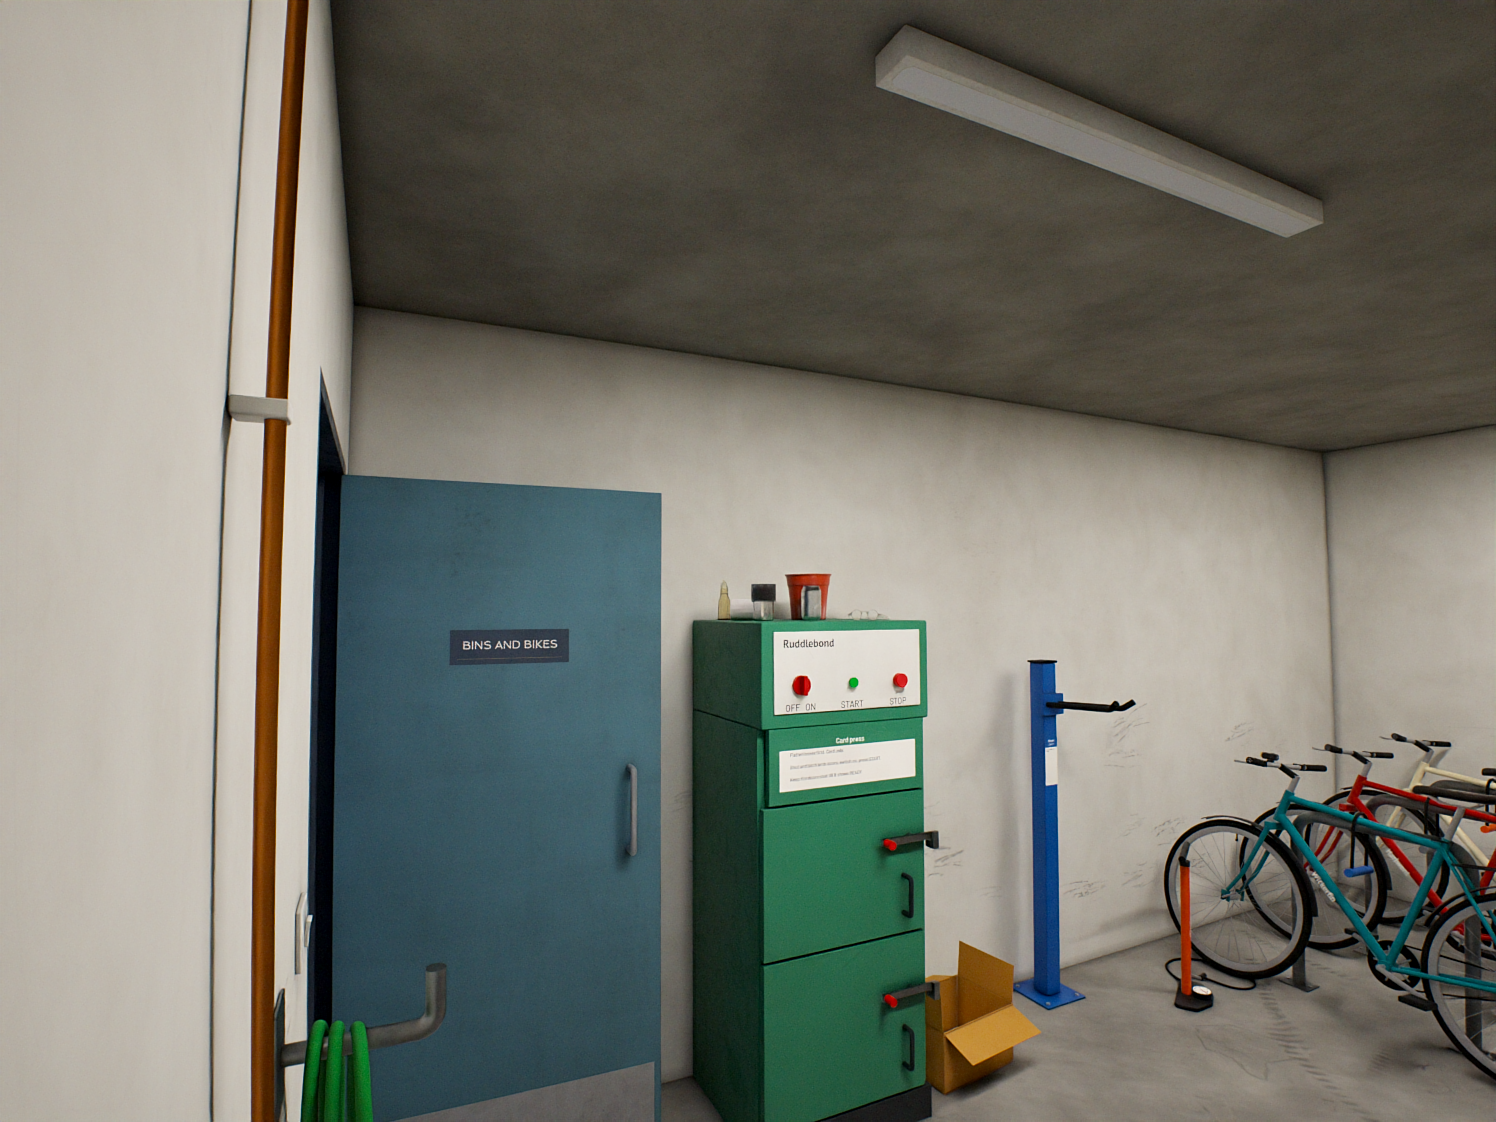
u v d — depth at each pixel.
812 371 3.016
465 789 2.160
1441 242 1.893
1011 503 3.442
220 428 0.511
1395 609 4.215
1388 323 2.456
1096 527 3.673
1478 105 1.359
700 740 2.655
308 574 1.152
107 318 0.296
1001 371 3.011
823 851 2.304
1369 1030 2.852
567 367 2.602
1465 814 3.153
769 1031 2.197
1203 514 4.037
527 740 2.235
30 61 0.221
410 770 2.106
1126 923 3.631
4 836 0.221
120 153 0.301
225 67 0.478
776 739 2.255
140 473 0.344
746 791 2.317
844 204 1.756
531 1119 2.178
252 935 0.523
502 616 2.226
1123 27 1.199
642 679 2.382
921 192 1.703
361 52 1.252
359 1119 0.775
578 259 2.033
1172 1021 2.966
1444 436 4.020
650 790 2.374
